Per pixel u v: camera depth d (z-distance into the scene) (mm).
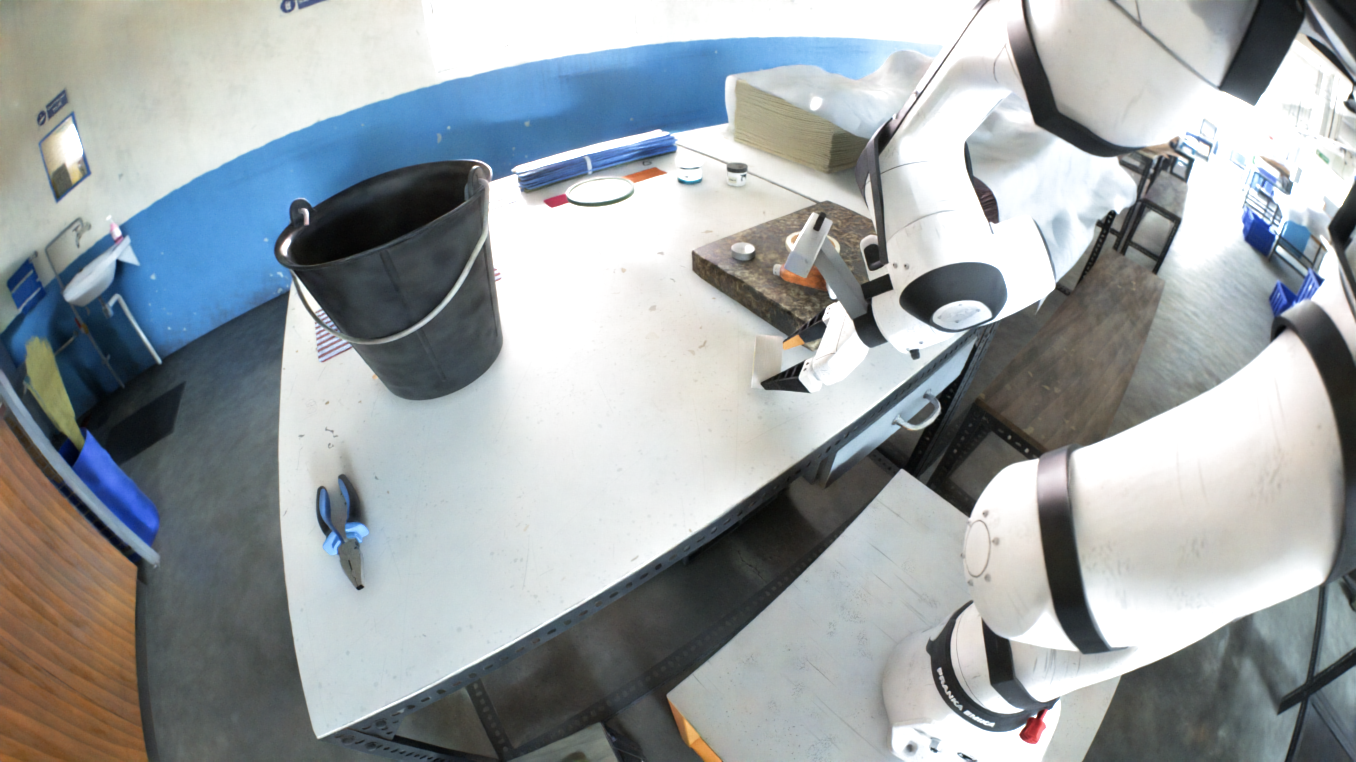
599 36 2845
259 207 2058
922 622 477
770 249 833
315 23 1721
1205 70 96
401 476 542
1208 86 102
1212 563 108
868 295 462
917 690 368
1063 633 165
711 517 502
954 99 277
